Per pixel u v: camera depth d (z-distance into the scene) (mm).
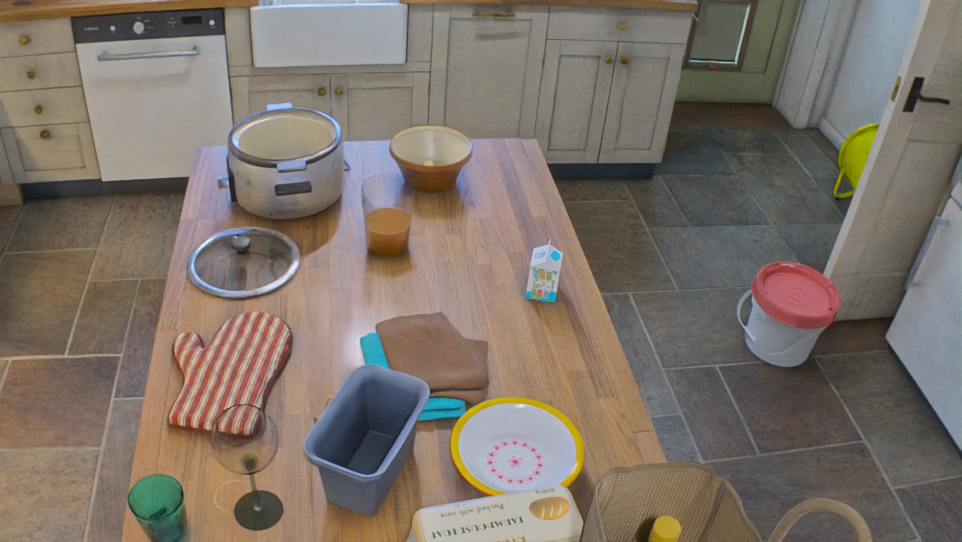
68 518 2213
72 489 2292
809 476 2538
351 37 3111
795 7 4249
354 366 1525
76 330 2813
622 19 3264
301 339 1569
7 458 2348
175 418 1359
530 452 1390
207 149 2082
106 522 2220
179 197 3492
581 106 3510
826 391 2845
